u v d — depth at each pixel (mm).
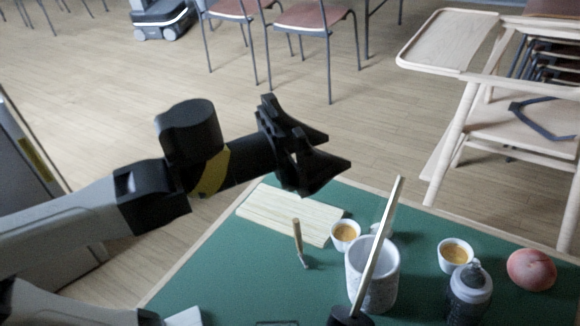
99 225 470
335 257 897
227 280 889
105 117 2801
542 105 1409
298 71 2924
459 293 677
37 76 3424
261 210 1015
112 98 2984
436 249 879
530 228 1709
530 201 1811
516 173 1942
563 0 1730
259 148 507
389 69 2782
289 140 587
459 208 1832
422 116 2355
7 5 5032
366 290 702
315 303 823
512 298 780
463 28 1432
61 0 4427
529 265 755
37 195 1522
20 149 1411
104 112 2852
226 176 500
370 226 947
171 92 2938
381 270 829
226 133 2482
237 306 840
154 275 1778
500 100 1460
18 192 1475
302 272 880
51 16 4516
